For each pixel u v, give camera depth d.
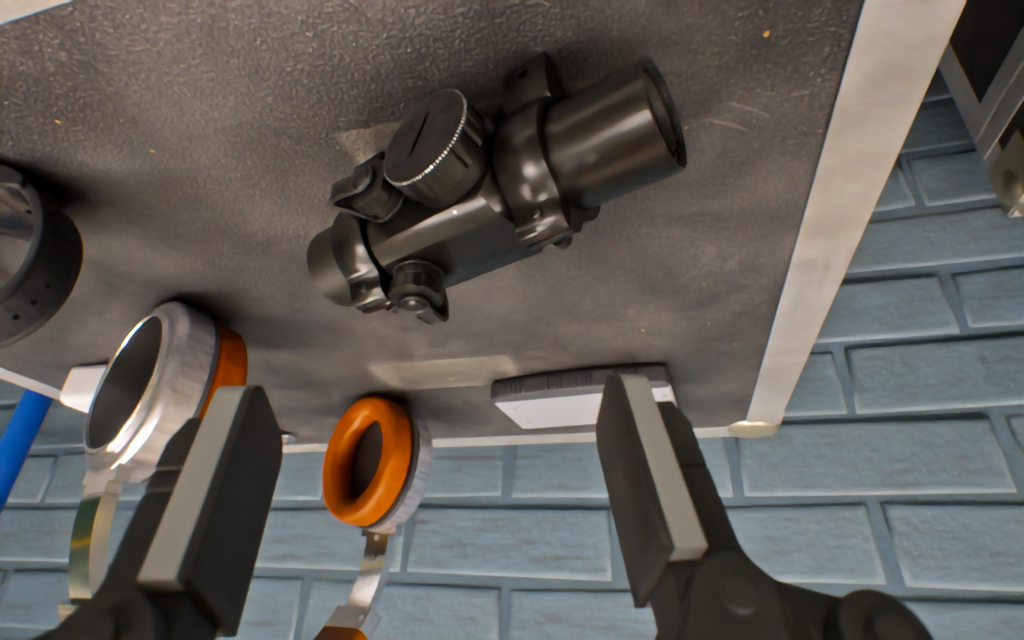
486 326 0.313
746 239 0.233
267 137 0.194
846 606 0.074
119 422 0.261
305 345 0.347
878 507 0.480
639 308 0.288
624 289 0.272
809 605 0.079
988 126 0.464
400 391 0.411
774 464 0.515
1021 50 0.417
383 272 0.183
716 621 0.072
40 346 0.367
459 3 0.149
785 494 0.503
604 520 0.534
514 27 0.154
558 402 0.376
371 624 0.350
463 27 0.155
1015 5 0.421
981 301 0.531
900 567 0.456
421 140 0.148
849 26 0.150
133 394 0.265
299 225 0.238
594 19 0.151
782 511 0.497
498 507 0.571
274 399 0.440
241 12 0.153
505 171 0.147
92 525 0.245
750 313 0.287
